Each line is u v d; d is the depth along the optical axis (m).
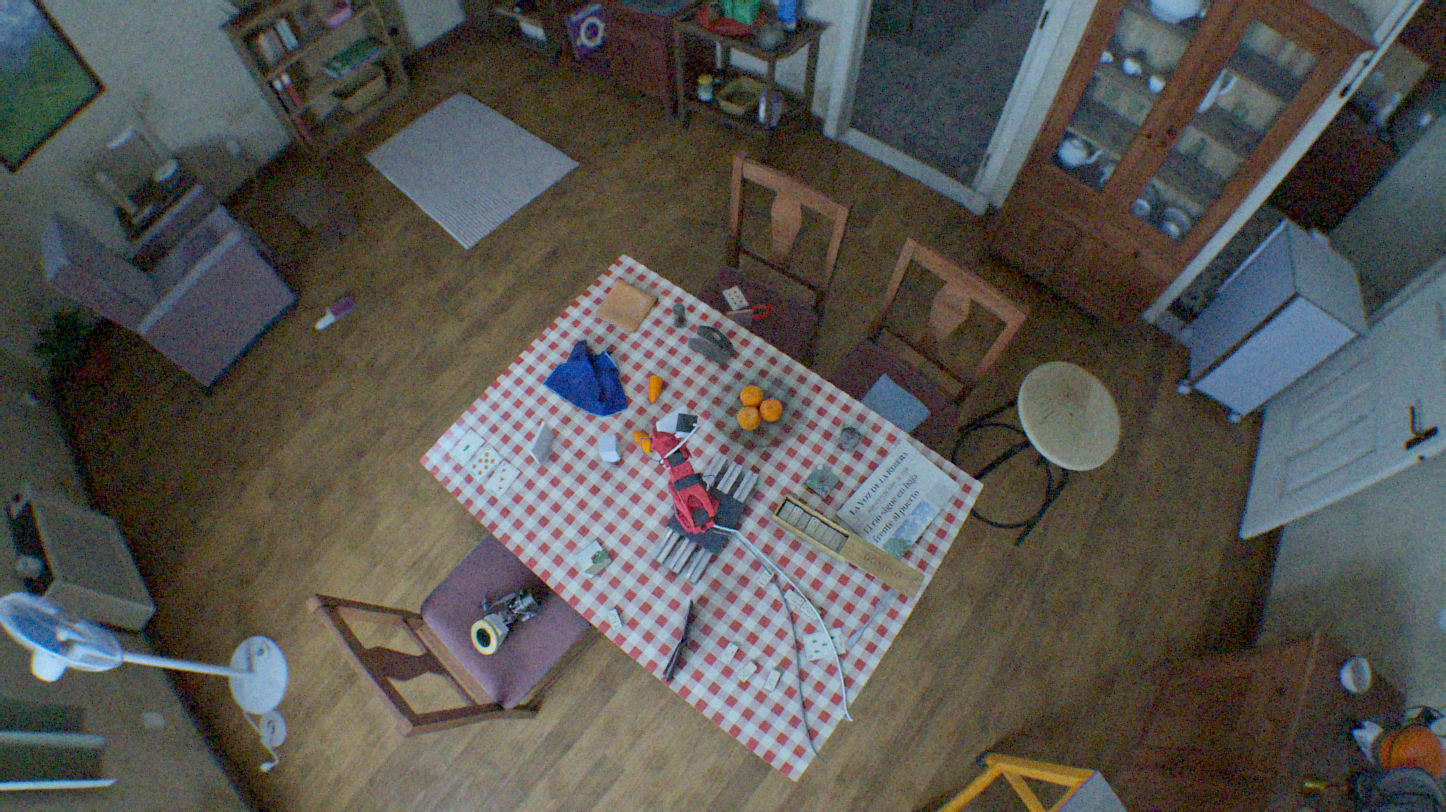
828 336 2.645
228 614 2.072
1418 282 1.539
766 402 1.600
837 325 2.671
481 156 3.272
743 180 1.916
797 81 3.119
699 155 3.208
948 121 3.361
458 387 2.565
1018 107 2.370
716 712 1.289
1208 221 1.804
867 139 3.266
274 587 2.137
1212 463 2.297
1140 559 2.121
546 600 1.696
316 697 1.937
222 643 2.011
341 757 1.835
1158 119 1.692
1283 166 1.669
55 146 2.052
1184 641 1.945
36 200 2.085
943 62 3.679
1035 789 1.750
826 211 1.789
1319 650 1.087
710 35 2.638
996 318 2.679
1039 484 2.297
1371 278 2.807
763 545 1.473
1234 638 1.923
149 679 1.725
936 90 3.514
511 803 1.792
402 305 2.788
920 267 2.821
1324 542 1.712
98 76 2.078
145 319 2.086
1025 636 2.018
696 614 1.398
